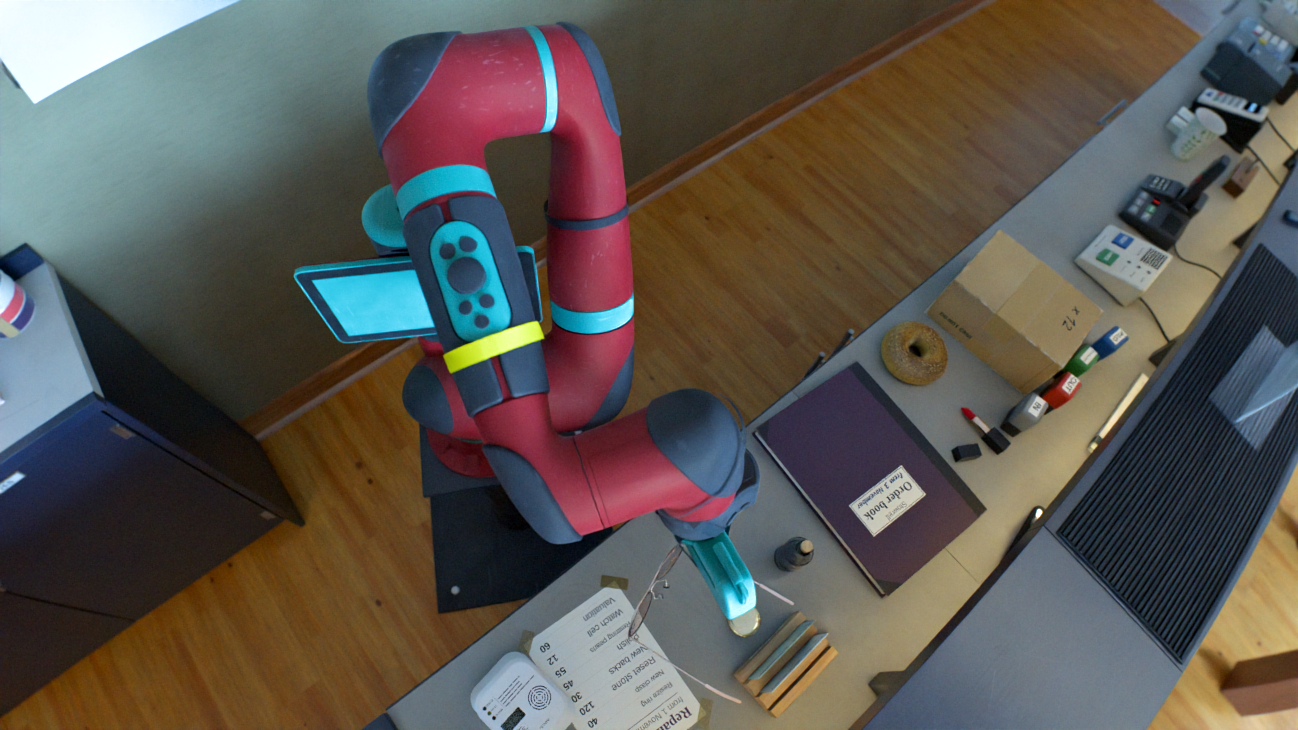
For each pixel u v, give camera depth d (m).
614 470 0.529
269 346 1.624
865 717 0.660
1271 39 1.591
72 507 1.073
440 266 0.547
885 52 2.706
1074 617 0.697
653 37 1.718
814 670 0.836
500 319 0.543
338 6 1.097
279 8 1.028
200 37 0.974
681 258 2.208
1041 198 1.281
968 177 2.463
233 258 1.349
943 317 1.105
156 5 0.810
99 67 0.814
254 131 1.168
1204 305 0.943
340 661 1.590
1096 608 0.703
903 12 2.566
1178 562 0.727
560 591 0.893
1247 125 1.359
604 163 0.684
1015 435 1.026
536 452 0.530
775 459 0.994
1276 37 1.600
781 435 0.990
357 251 1.590
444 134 0.568
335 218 1.465
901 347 1.051
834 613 0.899
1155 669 0.672
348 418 1.884
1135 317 1.162
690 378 2.005
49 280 1.021
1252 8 1.778
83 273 1.122
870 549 0.919
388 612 1.652
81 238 1.072
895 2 2.455
